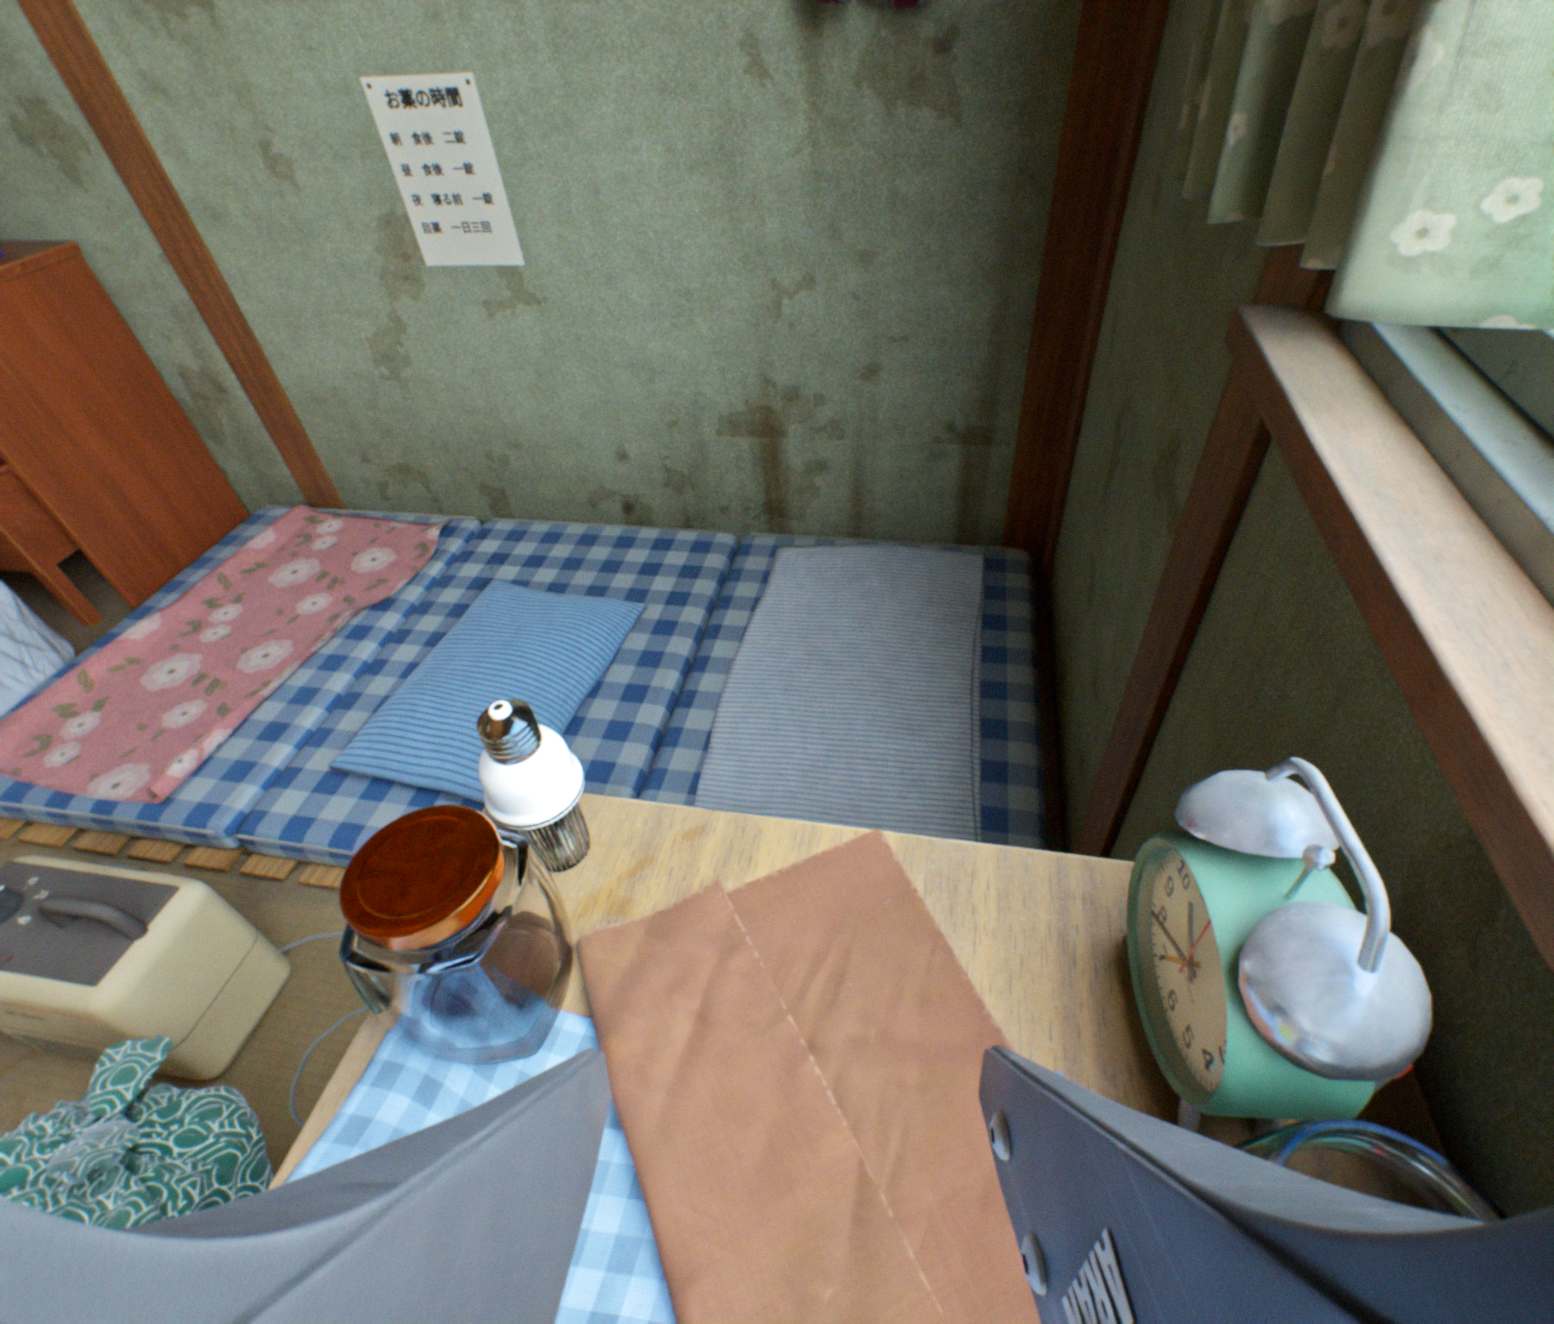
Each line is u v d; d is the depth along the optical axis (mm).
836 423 1617
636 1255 300
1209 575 650
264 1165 748
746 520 1828
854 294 1436
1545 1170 283
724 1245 295
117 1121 685
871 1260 292
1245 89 422
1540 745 249
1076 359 1425
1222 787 284
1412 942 362
